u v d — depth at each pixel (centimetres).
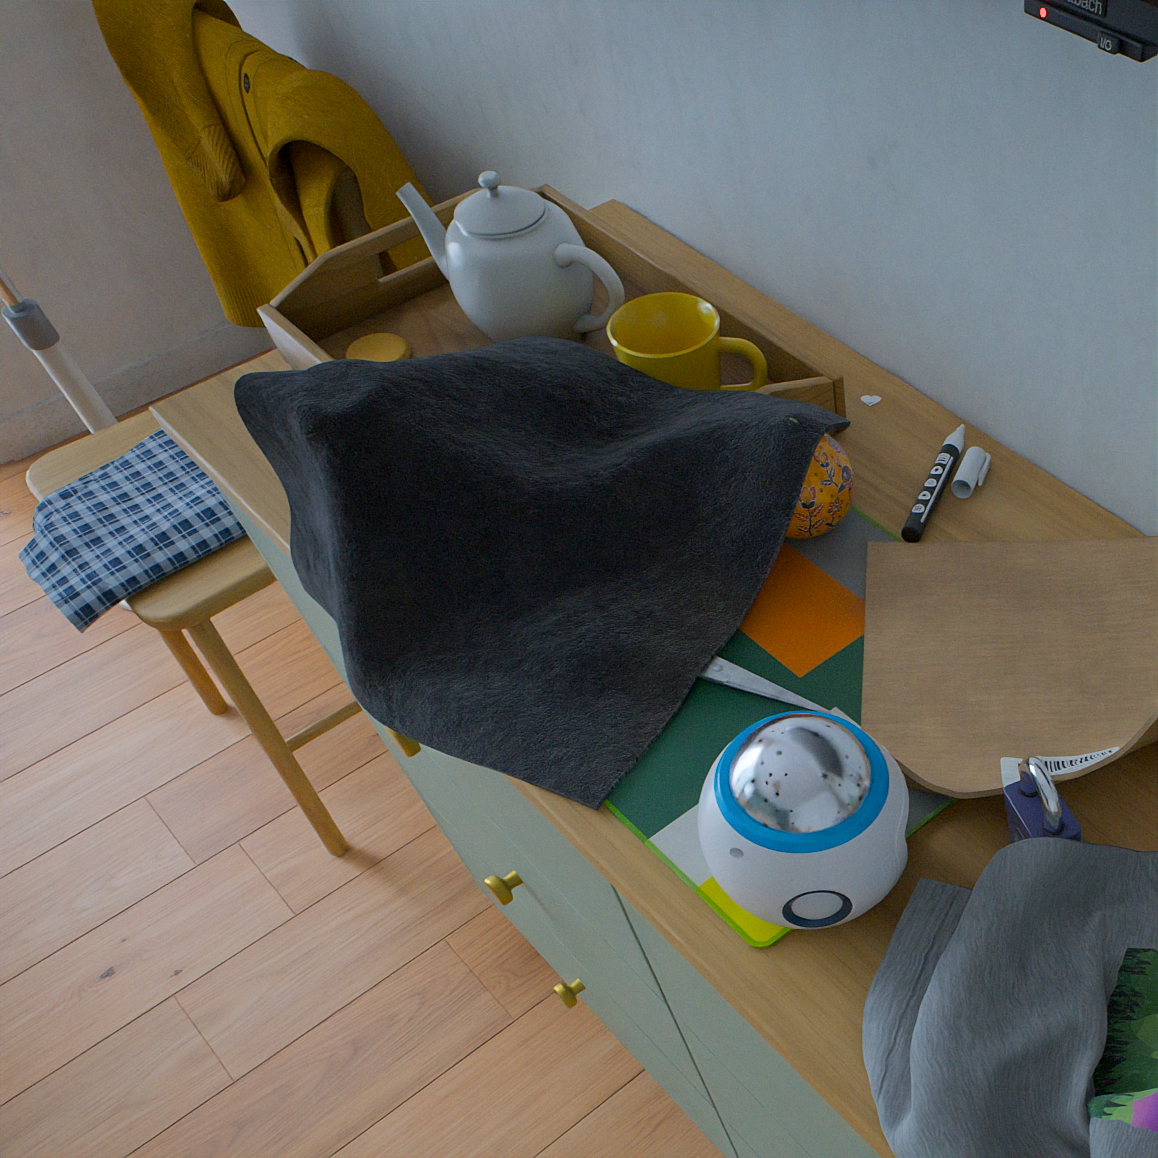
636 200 102.6
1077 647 74.0
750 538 74.6
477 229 81.9
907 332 86.7
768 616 76.0
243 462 84.9
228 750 176.7
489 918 160.8
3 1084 147.9
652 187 99.5
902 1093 56.4
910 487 83.2
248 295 143.9
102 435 144.6
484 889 146.3
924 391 89.5
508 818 89.7
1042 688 72.1
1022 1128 56.5
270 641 188.8
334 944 158.7
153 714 180.6
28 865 165.7
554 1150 143.1
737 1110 97.4
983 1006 56.1
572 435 76.4
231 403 88.6
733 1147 119.3
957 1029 55.2
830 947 63.2
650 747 70.2
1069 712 71.1
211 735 178.3
